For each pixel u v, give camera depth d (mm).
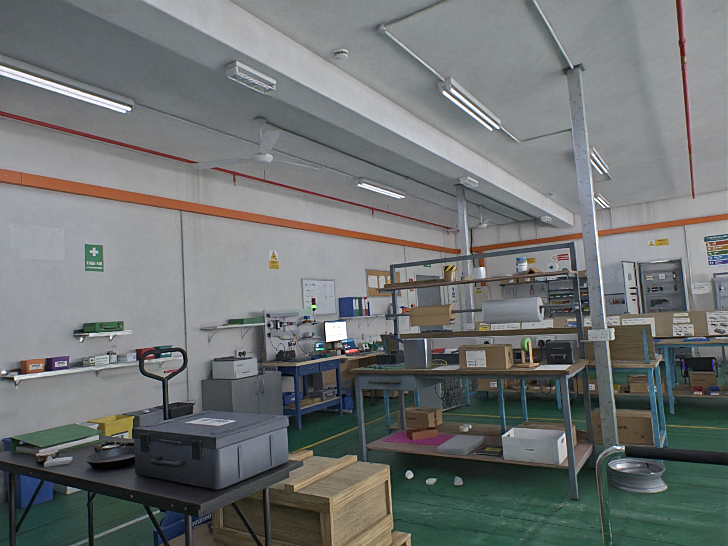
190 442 1814
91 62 3584
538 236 11418
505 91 4524
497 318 4265
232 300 6388
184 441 1831
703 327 5997
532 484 3777
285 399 6458
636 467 3747
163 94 4148
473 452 4000
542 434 3887
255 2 3031
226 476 1765
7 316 4306
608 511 1431
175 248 5762
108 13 2590
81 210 4915
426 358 4106
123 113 4462
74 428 2728
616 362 4203
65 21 3095
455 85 4238
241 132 5089
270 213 7117
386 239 9579
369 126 4384
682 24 3297
